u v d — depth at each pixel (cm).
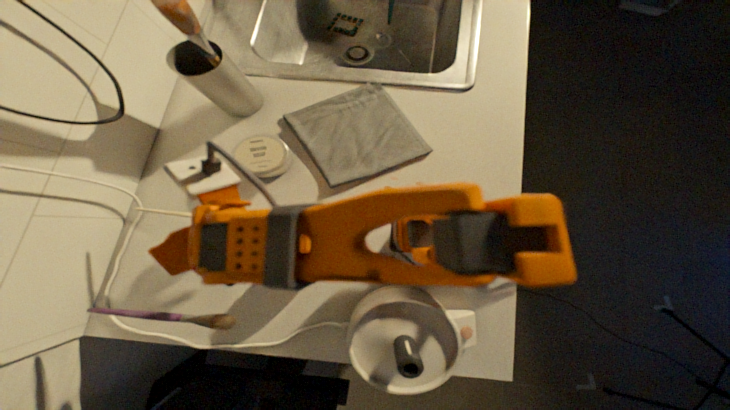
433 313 28.1
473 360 32.3
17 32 23.2
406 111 39.6
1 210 24.1
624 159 131.9
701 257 121.8
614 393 106.6
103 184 30.0
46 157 26.6
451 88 40.0
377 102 39.4
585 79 141.7
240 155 35.0
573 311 116.7
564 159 132.0
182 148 38.4
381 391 110.2
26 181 25.4
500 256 9.6
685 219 125.4
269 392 51.7
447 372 26.6
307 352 32.6
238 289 34.2
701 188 128.6
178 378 52.3
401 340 26.1
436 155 38.1
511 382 110.8
